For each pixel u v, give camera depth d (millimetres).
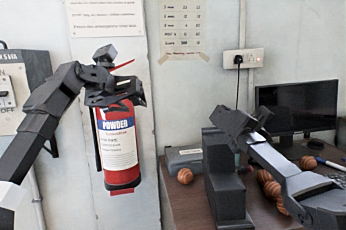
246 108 1215
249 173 968
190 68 1117
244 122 522
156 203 1160
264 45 1154
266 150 475
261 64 1132
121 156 897
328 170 965
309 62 1215
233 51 1094
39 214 1128
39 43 986
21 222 1147
